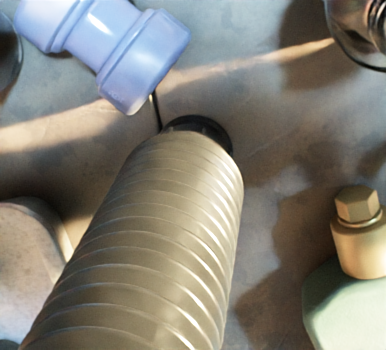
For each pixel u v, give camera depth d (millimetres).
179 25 237
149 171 206
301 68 259
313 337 275
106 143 284
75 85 275
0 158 294
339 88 261
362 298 262
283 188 282
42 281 317
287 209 286
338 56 255
